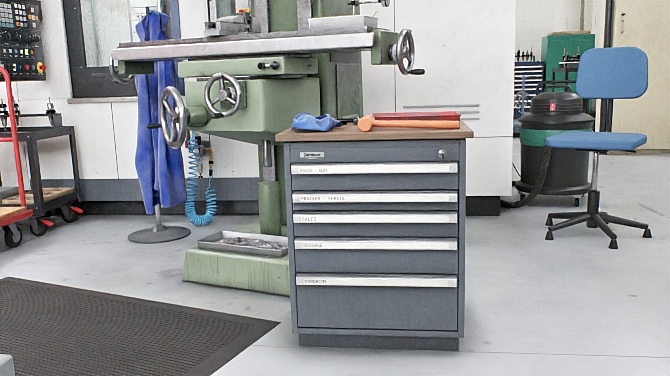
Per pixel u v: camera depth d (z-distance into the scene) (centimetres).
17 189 380.9
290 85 254.3
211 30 244.9
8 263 310.6
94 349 205.6
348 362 192.0
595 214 324.2
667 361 186.0
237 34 254.9
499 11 350.1
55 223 396.3
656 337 202.6
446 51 358.0
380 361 191.9
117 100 389.0
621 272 267.4
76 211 419.6
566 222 322.7
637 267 273.4
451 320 192.5
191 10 373.3
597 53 336.4
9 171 417.6
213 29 244.4
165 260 307.0
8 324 228.8
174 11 373.6
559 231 337.7
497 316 224.0
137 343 208.5
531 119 395.8
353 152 186.6
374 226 190.1
